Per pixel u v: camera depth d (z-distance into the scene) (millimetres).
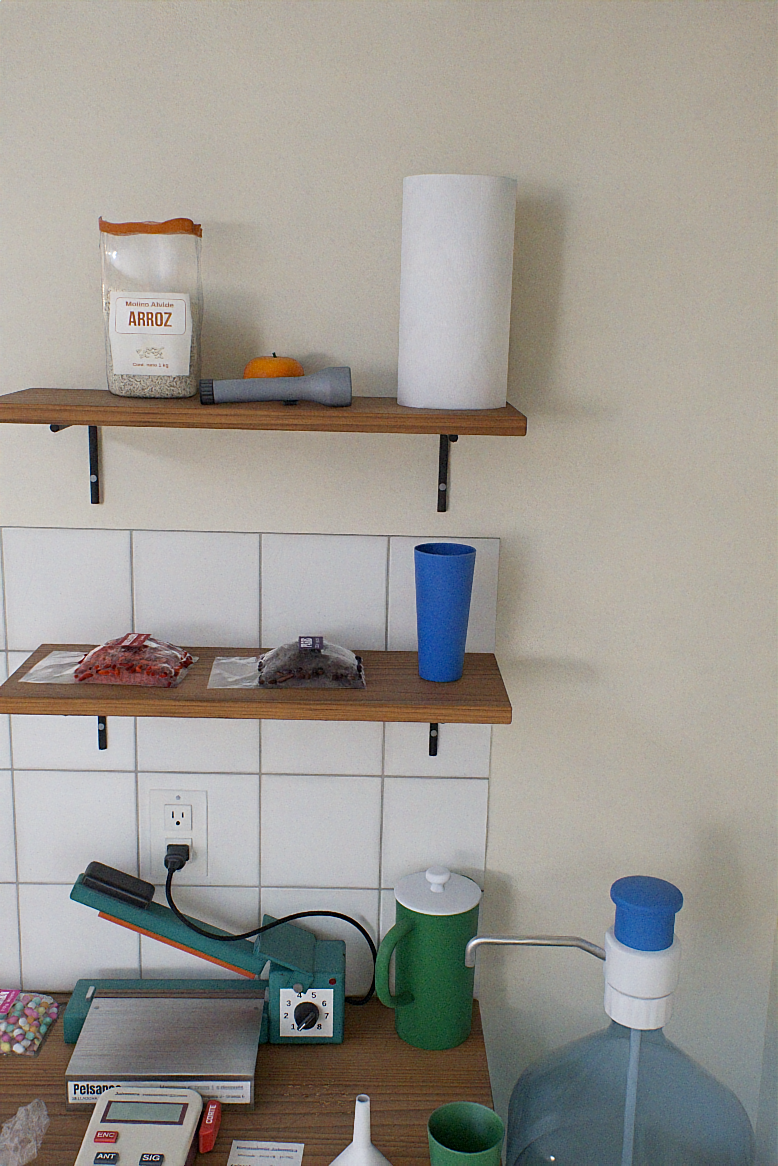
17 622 1430
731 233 1339
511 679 1455
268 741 1467
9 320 1354
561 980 1548
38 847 1496
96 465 1383
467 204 1190
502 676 1454
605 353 1367
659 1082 1583
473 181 1186
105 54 1292
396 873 1508
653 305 1356
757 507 1409
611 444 1391
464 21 1287
